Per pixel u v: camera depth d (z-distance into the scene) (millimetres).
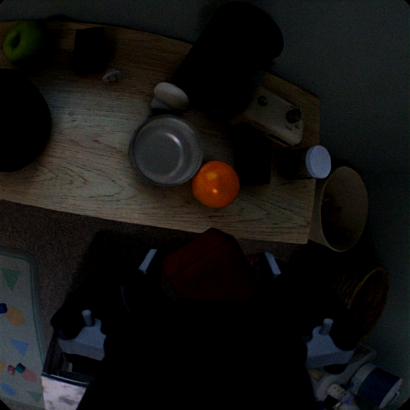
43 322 872
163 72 429
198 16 371
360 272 874
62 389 389
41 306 873
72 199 383
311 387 51
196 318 103
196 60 333
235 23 317
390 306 923
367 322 946
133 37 404
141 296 109
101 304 134
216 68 317
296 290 132
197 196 412
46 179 365
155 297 109
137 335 89
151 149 428
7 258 812
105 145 400
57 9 321
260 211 508
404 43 261
